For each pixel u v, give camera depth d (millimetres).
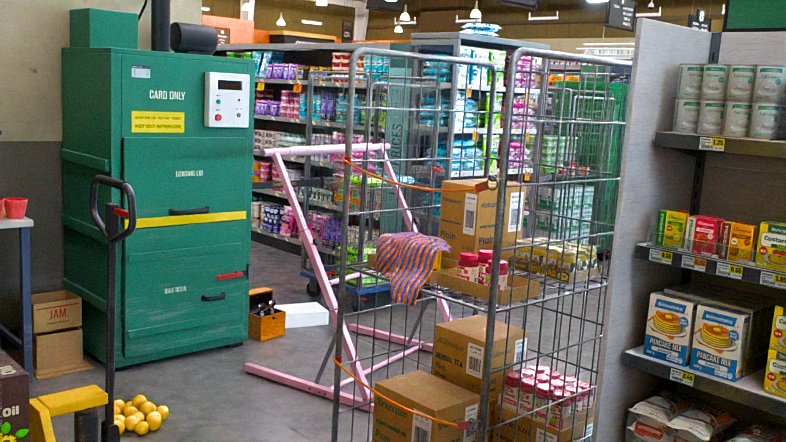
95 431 2814
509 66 2159
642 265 2408
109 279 2785
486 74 5916
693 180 2550
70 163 4348
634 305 2415
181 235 4252
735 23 2414
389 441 2916
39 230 4437
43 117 4350
